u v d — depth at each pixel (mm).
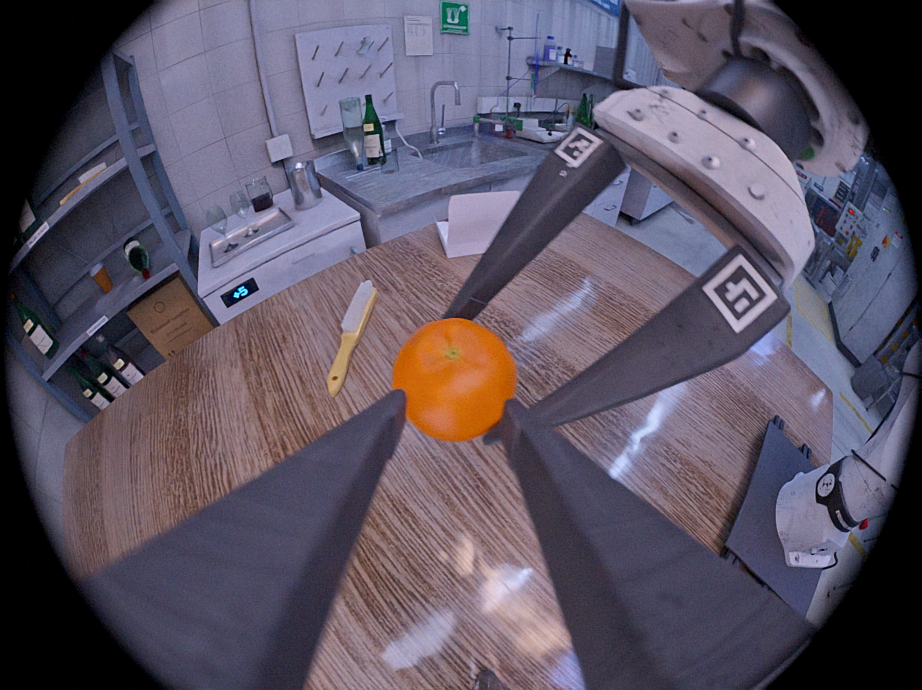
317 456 55
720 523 319
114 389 694
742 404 458
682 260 2306
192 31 398
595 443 436
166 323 808
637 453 419
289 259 802
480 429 133
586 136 110
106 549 218
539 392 502
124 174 557
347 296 672
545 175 126
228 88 675
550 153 124
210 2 351
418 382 129
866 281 1185
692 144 69
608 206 1906
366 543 342
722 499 345
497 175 1039
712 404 466
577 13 1269
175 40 375
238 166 918
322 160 1150
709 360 71
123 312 817
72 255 501
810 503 213
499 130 1516
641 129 83
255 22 531
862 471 133
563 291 678
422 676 221
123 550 236
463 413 125
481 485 401
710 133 64
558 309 637
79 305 608
